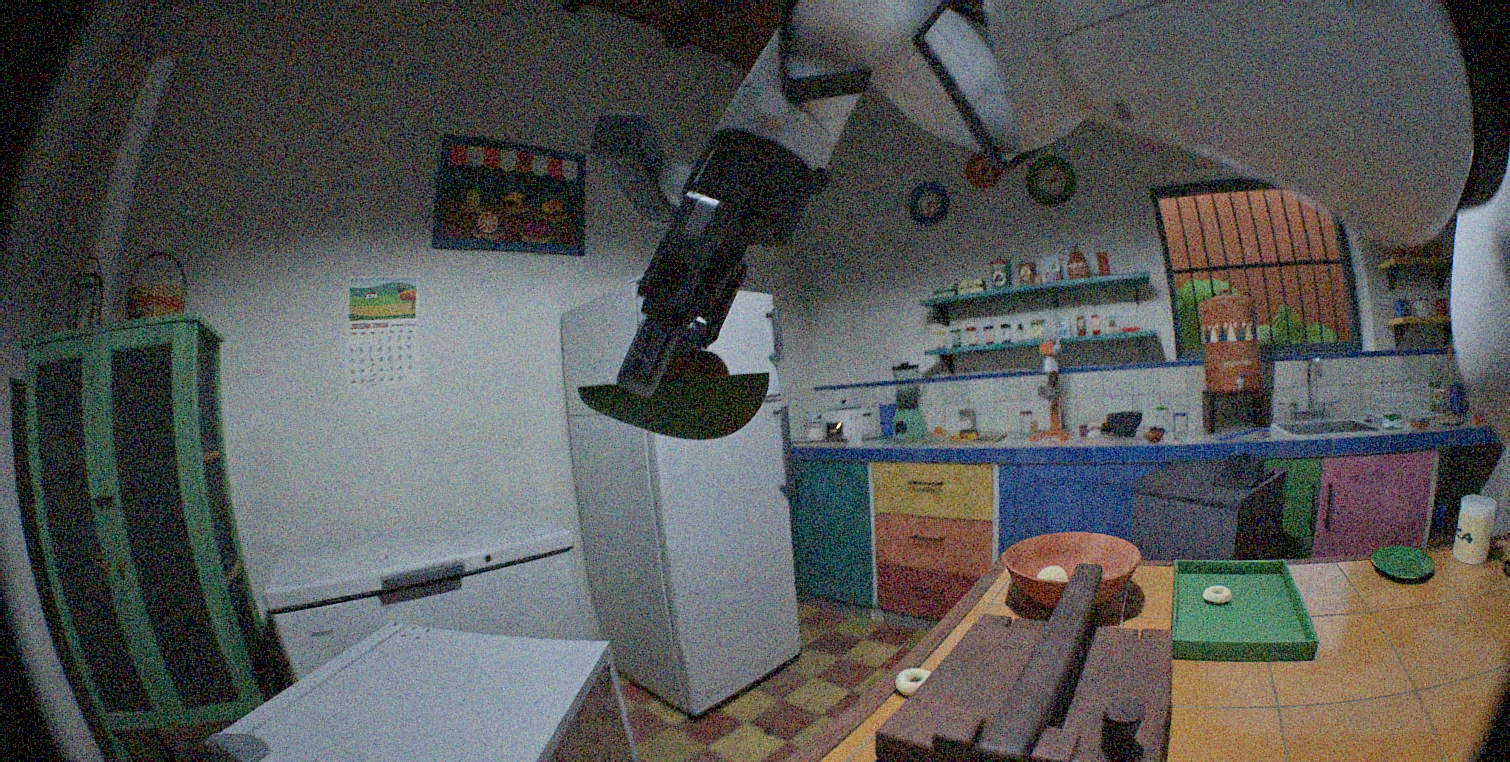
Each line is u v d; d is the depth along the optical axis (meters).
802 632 2.385
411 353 1.546
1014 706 0.265
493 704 0.488
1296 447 1.075
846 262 3.068
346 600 0.893
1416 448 0.642
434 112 1.527
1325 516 0.977
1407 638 0.158
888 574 2.336
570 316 1.946
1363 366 1.097
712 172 0.270
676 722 1.658
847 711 0.450
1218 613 0.424
